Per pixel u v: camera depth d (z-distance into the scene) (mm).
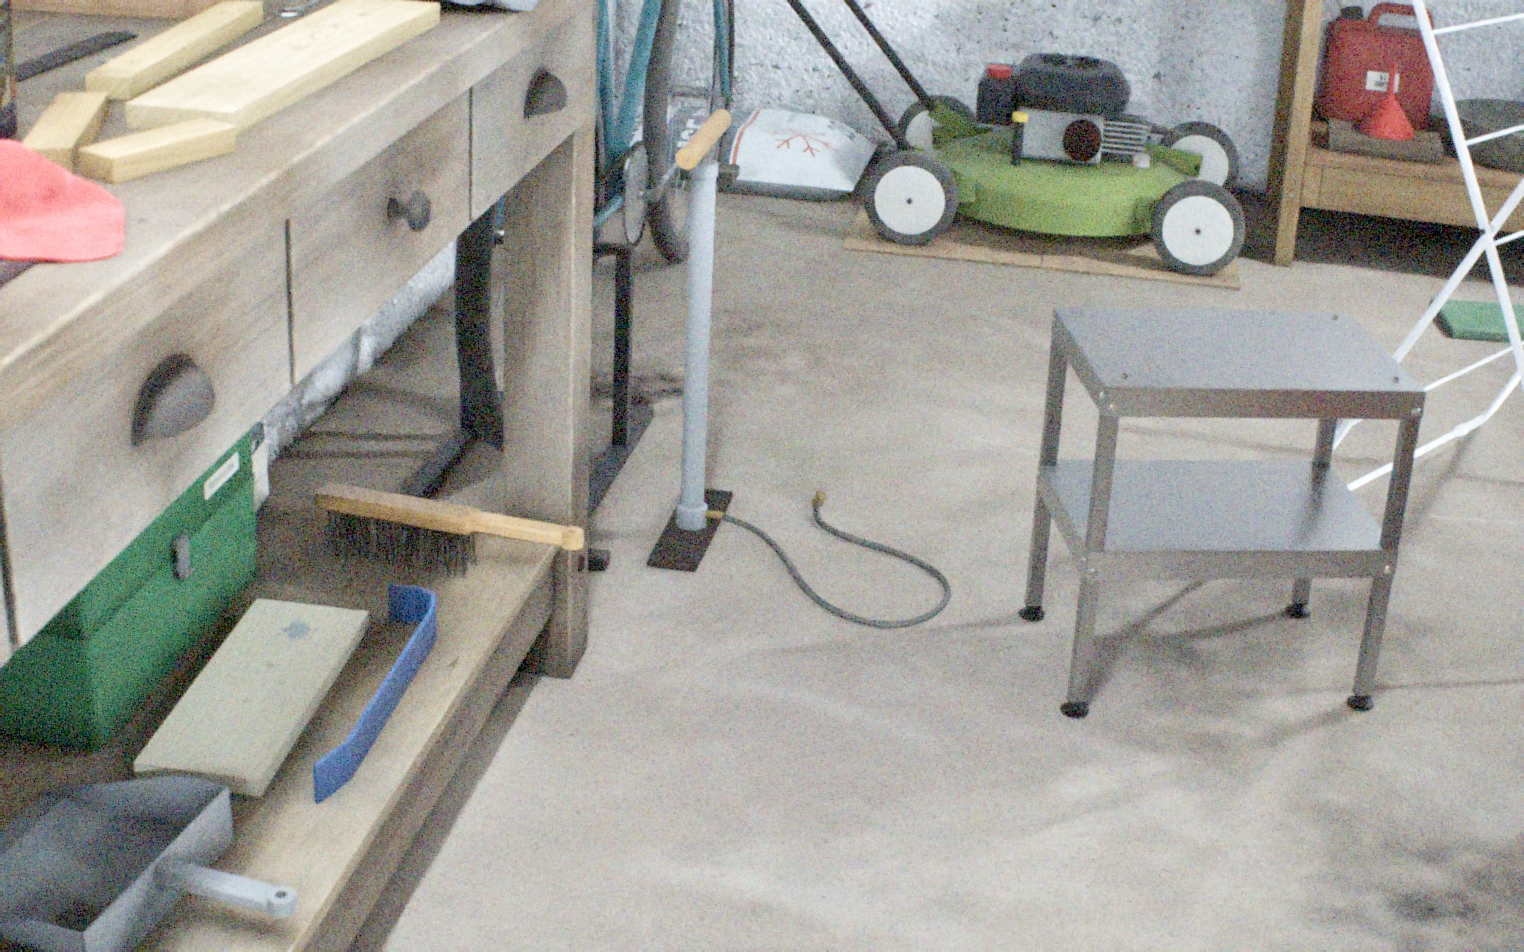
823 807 2405
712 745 2520
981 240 4391
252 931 1800
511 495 2562
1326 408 2481
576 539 2389
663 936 2165
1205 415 2469
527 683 2635
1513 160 4250
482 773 2437
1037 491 2789
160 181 1398
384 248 1748
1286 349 2593
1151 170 4385
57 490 1223
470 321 2858
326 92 1637
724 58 4014
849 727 2572
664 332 3816
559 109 2133
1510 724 2631
